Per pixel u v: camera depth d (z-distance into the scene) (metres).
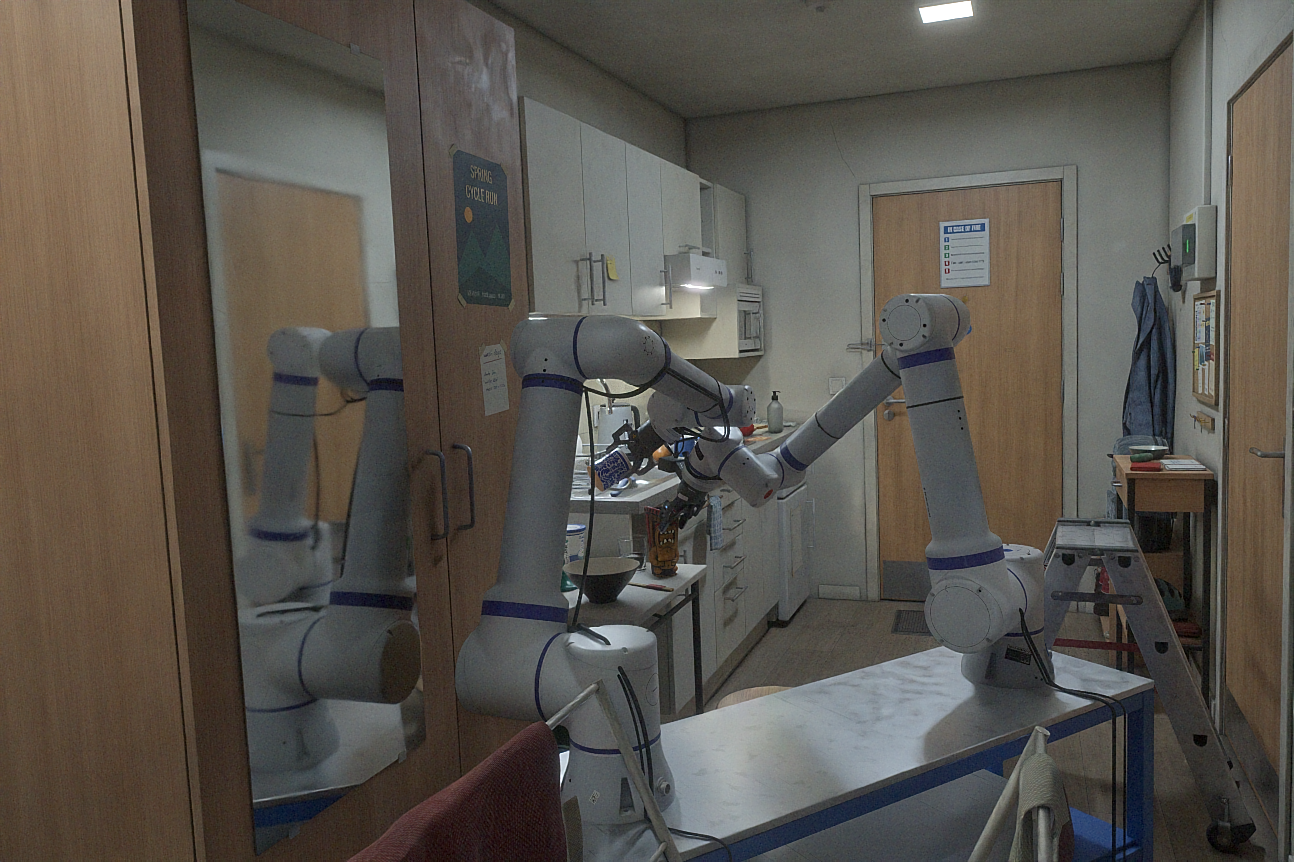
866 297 4.843
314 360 1.511
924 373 2.025
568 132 3.074
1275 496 2.542
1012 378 4.658
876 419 4.898
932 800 2.186
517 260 2.125
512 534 1.771
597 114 4.050
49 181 1.286
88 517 1.322
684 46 3.819
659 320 4.722
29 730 1.406
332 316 1.551
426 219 1.807
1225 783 2.536
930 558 2.051
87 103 1.249
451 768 1.870
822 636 4.442
